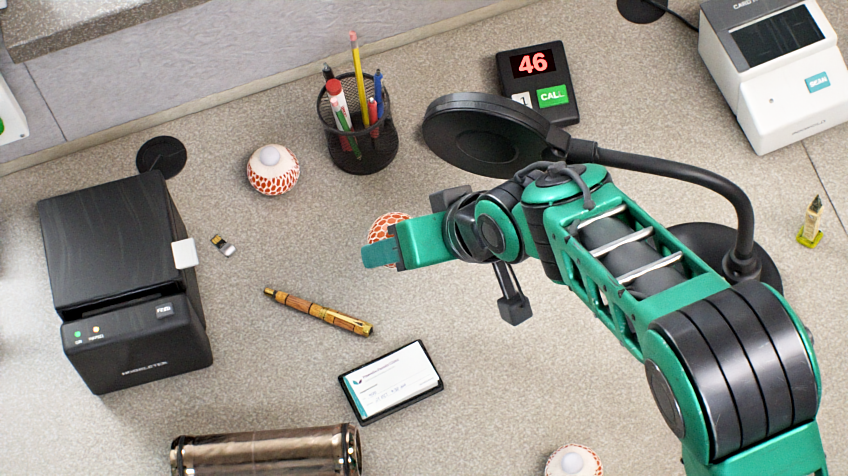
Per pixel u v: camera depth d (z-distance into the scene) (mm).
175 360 1954
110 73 2039
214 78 2111
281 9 2037
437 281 2020
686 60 2120
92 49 1991
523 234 1595
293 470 1876
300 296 2028
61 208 1955
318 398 1969
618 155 1727
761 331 1231
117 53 2011
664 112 2090
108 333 1887
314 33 2097
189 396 1986
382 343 1992
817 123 2029
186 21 2001
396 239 1740
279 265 2049
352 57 2163
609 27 2151
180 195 2104
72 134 2118
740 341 1229
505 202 1605
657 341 1250
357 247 2050
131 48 2011
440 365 1973
